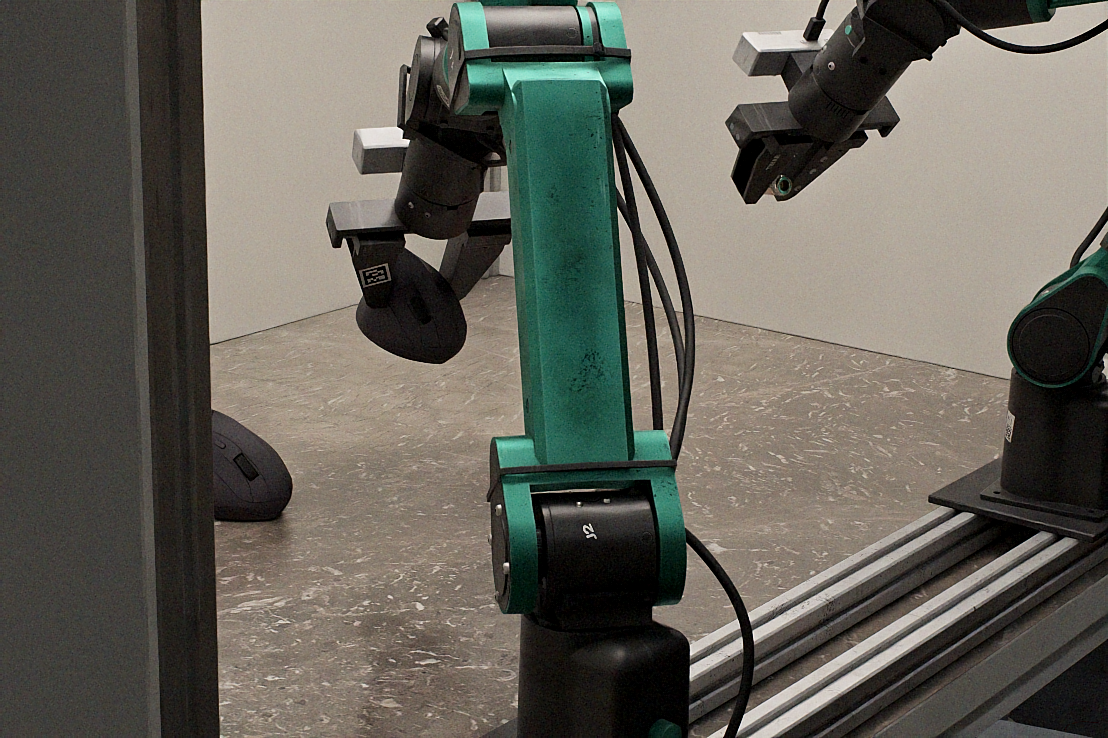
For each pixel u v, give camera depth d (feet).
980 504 5.095
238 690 4.311
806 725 4.022
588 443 3.620
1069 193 6.276
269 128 6.757
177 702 2.607
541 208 3.677
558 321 3.648
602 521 3.572
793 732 3.985
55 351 2.537
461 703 4.272
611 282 3.677
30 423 2.595
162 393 2.492
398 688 4.334
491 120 4.698
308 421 6.002
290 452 5.741
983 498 5.124
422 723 4.183
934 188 6.542
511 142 3.755
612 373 3.649
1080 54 6.166
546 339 3.639
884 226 6.676
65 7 2.397
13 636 2.708
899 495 5.503
